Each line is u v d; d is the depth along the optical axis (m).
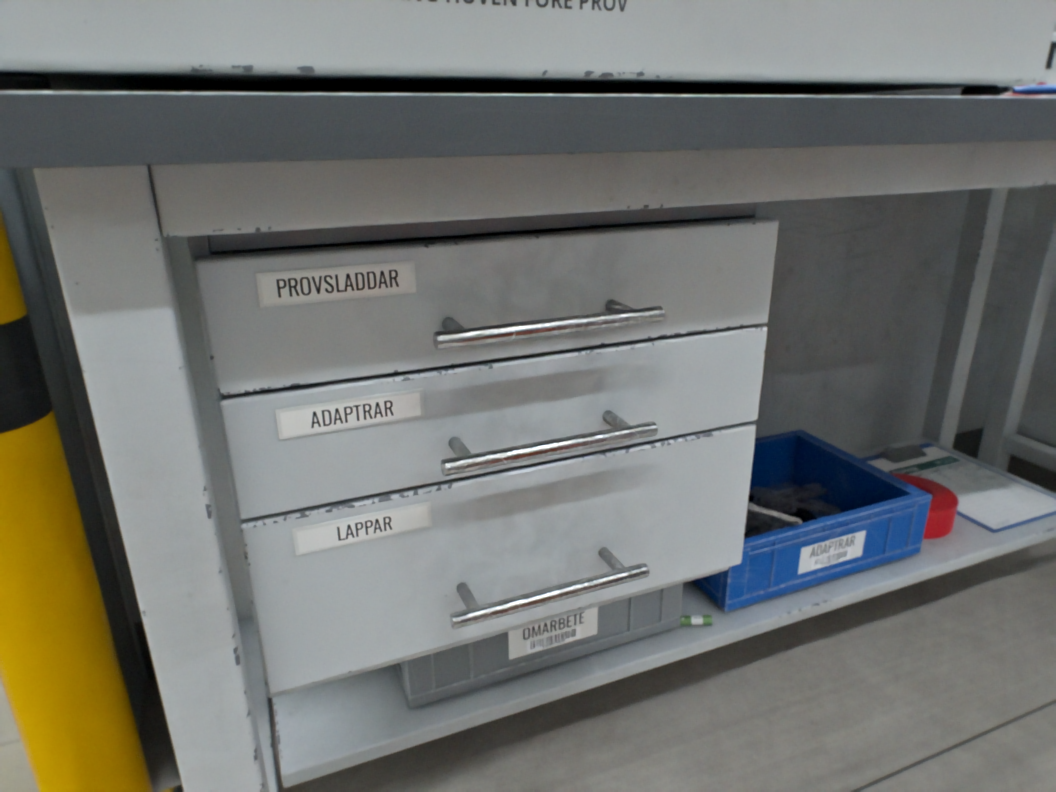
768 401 1.578
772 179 0.521
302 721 0.895
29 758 0.801
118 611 1.118
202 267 0.427
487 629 0.599
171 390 0.405
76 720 0.787
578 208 0.470
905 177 0.569
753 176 0.514
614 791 1.017
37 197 0.951
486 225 0.507
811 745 1.088
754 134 0.439
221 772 0.498
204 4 0.336
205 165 0.380
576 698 1.183
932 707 1.156
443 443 0.527
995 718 1.133
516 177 0.447
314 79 0.406
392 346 0.488
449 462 0.487
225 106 0.327
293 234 0.459
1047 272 1.601
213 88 0.483
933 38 0.505
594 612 0.971
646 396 0.584
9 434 0.676
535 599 0.553
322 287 0.456
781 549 1.078
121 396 0.396
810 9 0.460
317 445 0.490
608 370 0.562
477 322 0.506
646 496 0.619
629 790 1.018
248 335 0.449
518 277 0.507
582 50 0.412
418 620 0.569
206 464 0.452
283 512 0.504
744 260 0.578
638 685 1.208
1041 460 1.663
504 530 0.573
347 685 0.952
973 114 0.502
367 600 0.545
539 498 0.576
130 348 0.390
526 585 0.600
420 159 0.421
